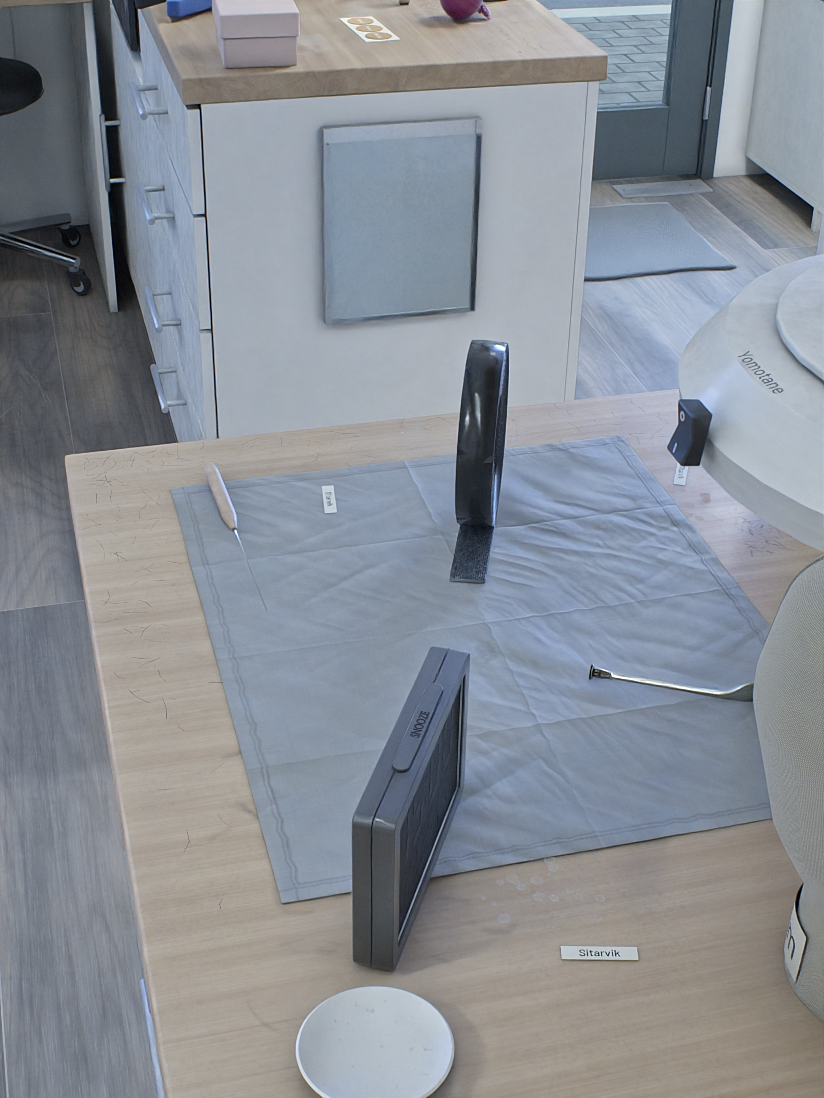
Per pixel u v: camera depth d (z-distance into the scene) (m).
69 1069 1.843
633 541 1.159
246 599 1.086
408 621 1.068
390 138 2.243
